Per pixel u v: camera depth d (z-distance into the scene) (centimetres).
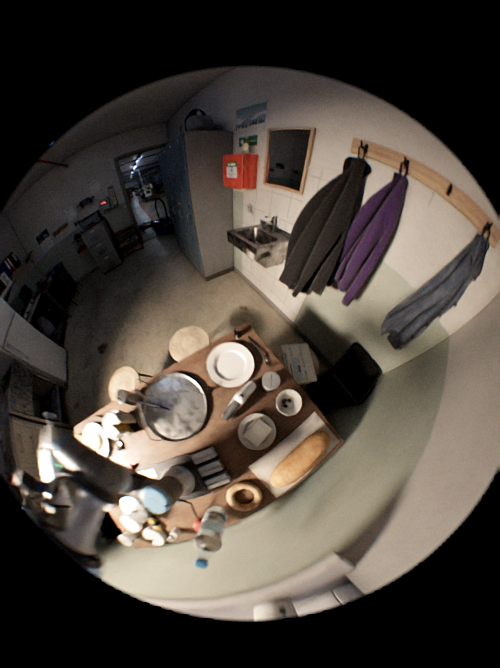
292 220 91.3
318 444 47.3
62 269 149.1
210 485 42.2
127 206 179.9
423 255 37.1
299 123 28.0
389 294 65.0
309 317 138.0
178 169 81.6
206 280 200.6
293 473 42.0
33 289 101.4
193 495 39.0
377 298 73.2
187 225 142.3
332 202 49.6
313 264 68.8
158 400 59.7
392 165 19.4
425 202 20.5
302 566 9.7
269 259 110.4
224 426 57.1
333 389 96.4
